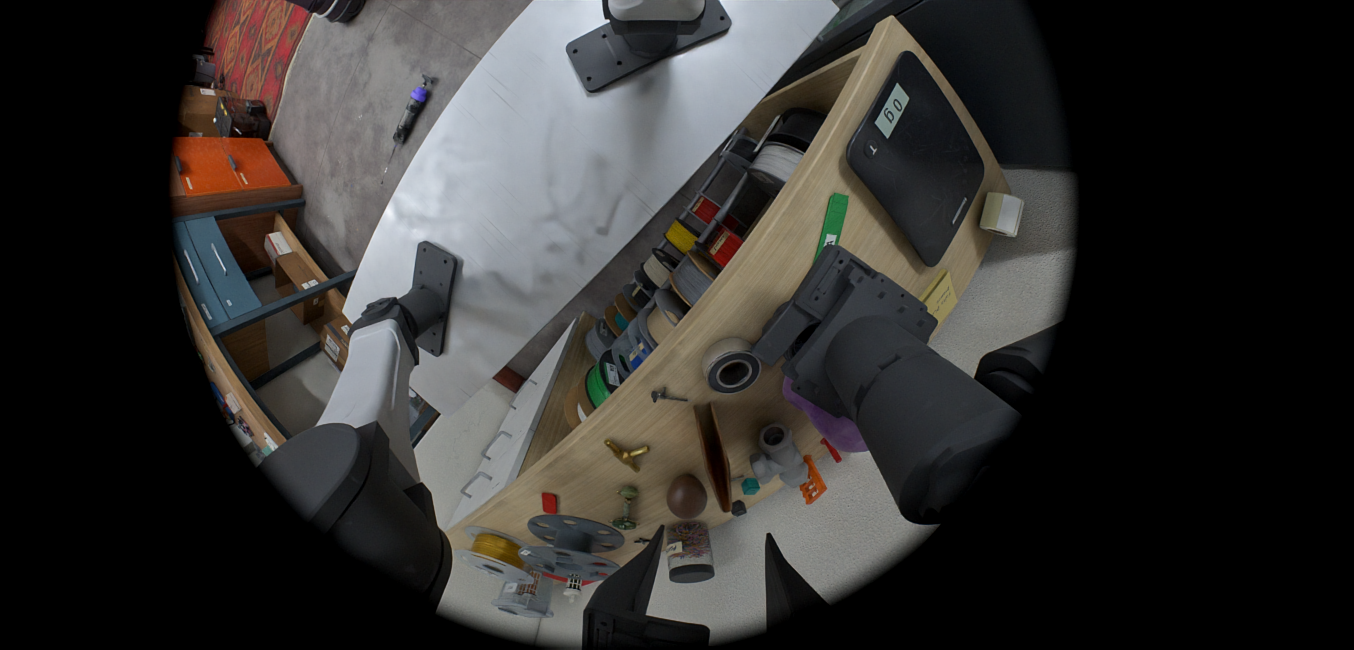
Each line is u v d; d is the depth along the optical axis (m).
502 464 0.502
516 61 0.321
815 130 0.438
